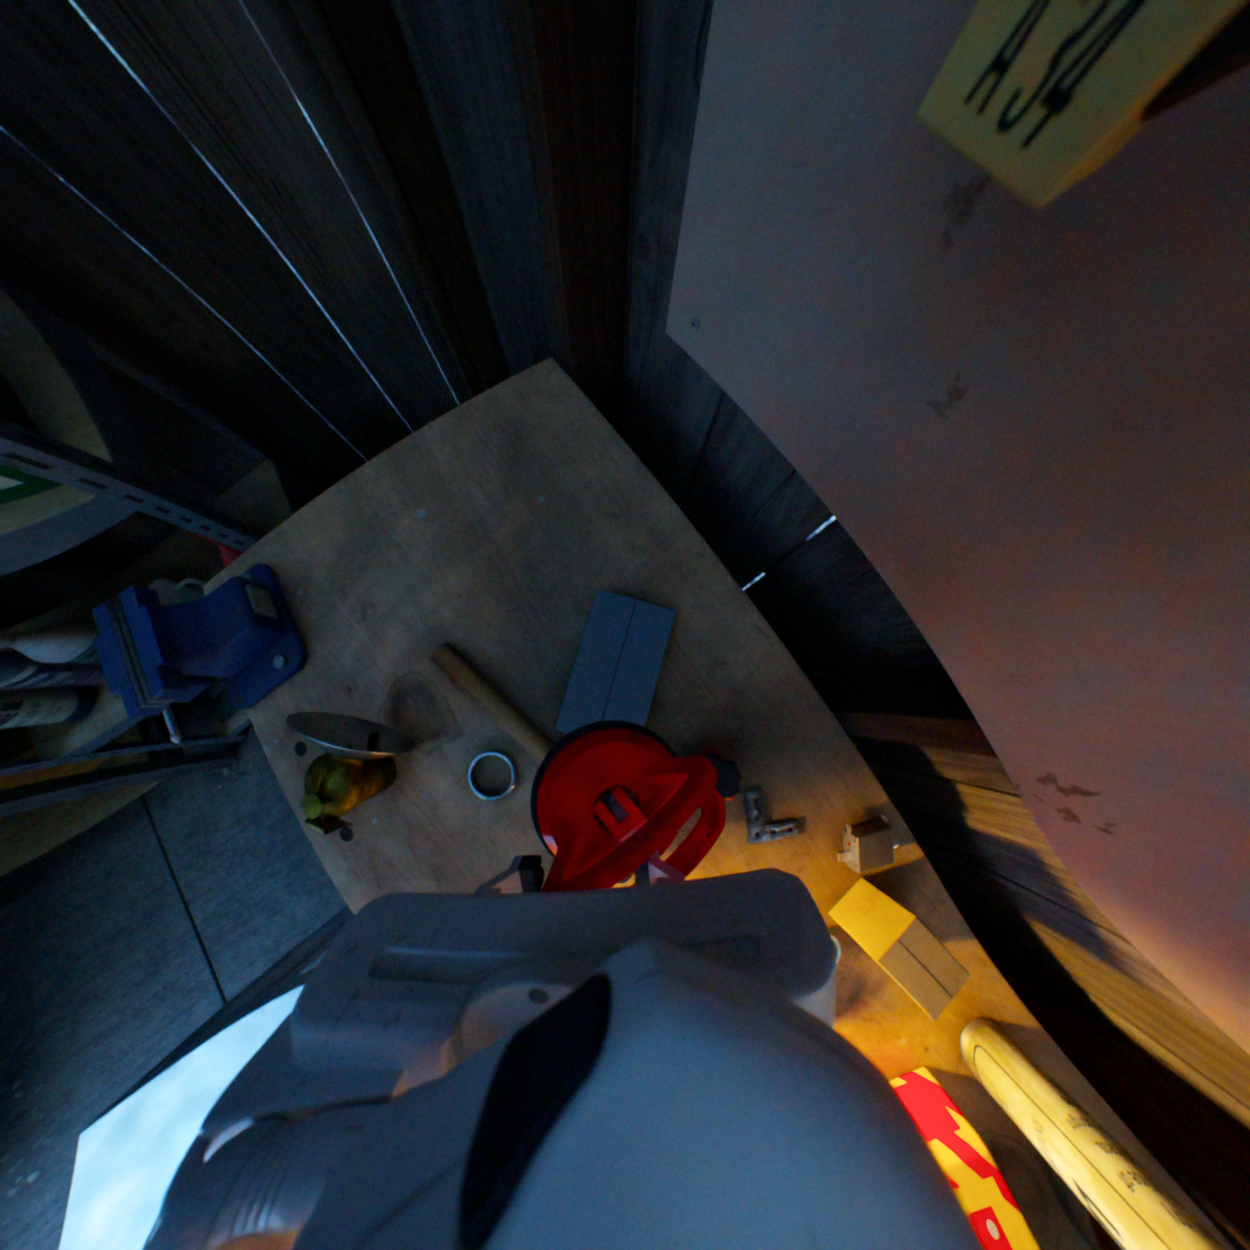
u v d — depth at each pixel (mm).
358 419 1067
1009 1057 335
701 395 447
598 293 407
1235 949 157
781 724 435
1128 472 98
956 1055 361
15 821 940
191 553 827
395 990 105
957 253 101
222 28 458
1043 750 179
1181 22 55
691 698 439
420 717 429
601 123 243
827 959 97
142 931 1096
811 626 550
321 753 417
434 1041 90
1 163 465
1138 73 57
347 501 476
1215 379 82
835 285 144
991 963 380
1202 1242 270
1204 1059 332
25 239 495
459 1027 99
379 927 136
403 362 1000
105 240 511
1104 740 145
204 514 528
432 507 476
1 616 804
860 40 96
